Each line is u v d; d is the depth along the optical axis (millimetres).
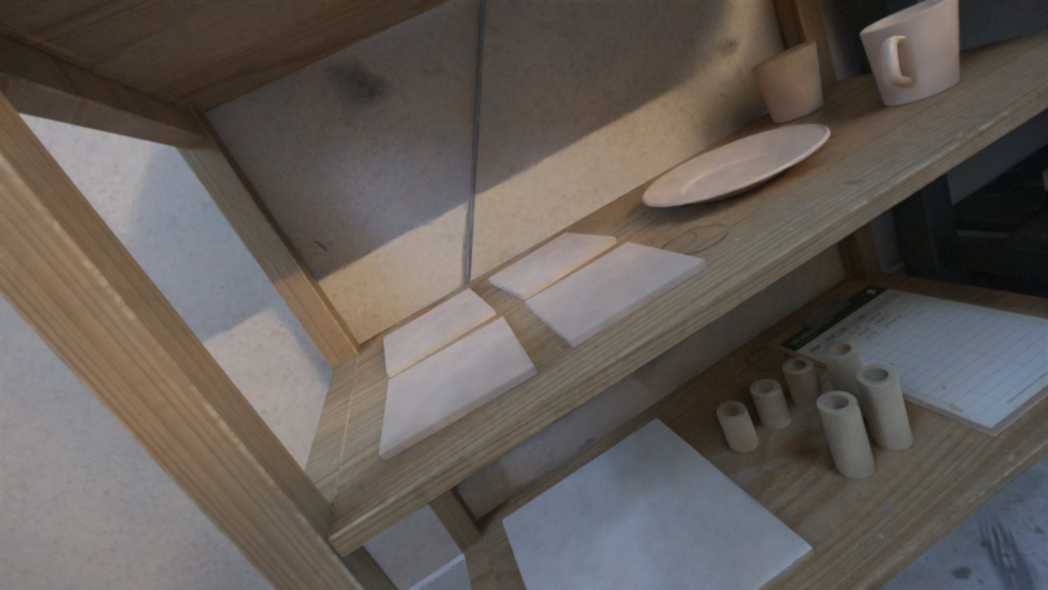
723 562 515
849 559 473
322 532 289
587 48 674
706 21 717
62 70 309
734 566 506
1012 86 416
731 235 409
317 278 633
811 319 811
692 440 706
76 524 609
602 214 677
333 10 458
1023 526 564
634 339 329
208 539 660
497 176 674
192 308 598
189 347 263
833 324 782
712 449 674
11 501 584
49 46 300
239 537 269
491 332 444
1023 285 886
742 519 549
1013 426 514
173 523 643
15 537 593
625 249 477
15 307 219
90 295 226
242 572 683
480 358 402
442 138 643
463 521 718
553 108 677
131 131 407
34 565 605
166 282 584
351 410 453
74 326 227
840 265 890
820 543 499
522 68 654
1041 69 420
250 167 585
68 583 620
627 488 667
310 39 499
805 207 391
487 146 662
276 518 273
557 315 408
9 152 213
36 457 582
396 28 601
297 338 641
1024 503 584
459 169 657
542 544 648
